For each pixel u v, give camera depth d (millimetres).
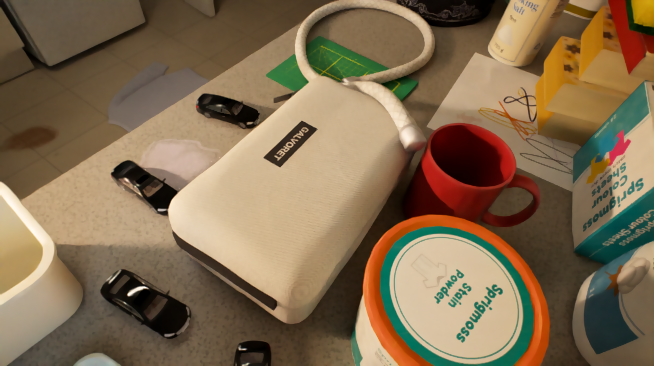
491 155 378
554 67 499
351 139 359
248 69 552
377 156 348
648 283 286
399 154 361
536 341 220
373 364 267
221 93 516
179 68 1957
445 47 624
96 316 331
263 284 281
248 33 2193
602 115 465
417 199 381
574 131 497
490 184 387
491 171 384
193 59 2010
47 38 1748
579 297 364
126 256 366
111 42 2042
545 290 378
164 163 437
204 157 447
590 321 329
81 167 425
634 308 290
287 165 333
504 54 596
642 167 343
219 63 2007
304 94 394
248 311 343
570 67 471
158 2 2314
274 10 2363
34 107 1715
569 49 494
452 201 345
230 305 345
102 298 341
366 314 249
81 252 365
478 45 635
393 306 226
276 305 293
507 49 589
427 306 227
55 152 1572
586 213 405
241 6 2361
